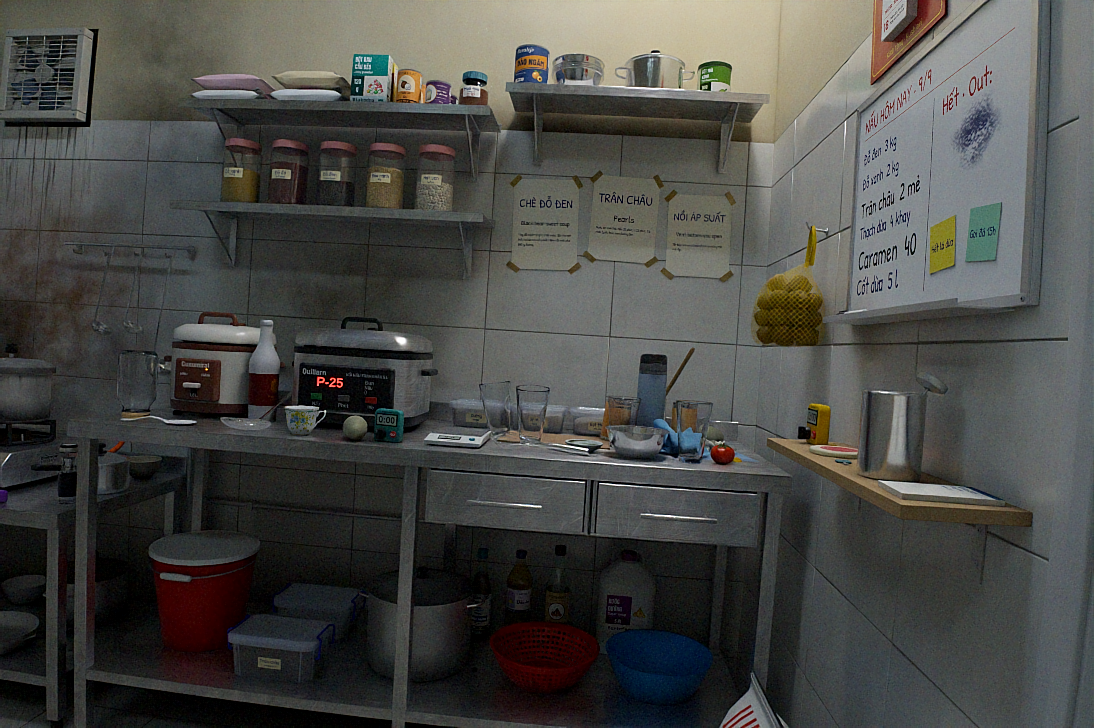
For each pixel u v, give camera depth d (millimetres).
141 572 2280
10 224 2294
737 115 2057
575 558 2184
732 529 1525
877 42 1308
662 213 2149
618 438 1626
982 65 912
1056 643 693
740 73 2126
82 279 2277
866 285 1294
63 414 2290
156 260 2259
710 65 1989
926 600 1004
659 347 2156
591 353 2170
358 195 2211
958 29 981
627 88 1902
